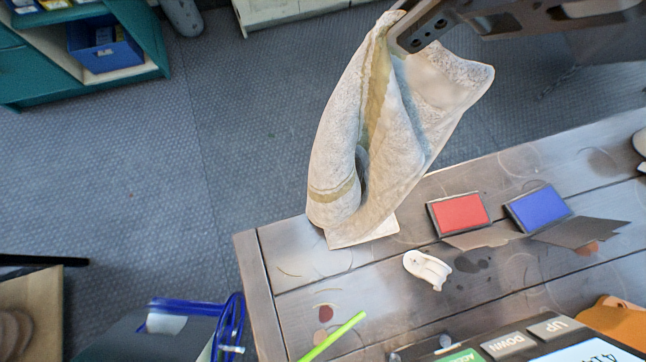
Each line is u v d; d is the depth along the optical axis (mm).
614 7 90
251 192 1524
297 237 528
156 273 1387
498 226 531
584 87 1729
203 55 1841
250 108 1701
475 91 184
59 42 1550
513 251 516
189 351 966
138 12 1605
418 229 531
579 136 593
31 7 1288
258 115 1684
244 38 1886
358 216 466
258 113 1689
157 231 1457
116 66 1631
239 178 1551
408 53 175
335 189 336
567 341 289
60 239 1448
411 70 190
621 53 1353
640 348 385
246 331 1299
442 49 172
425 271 478
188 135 1644
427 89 194
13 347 1084
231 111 1696
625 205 543
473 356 298
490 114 1674
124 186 1541
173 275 1384
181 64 1818
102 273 1390
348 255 516
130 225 1469
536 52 1823
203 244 1433
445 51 172
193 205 1502
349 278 503
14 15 1308
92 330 1308
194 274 1384
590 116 1661
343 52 1839
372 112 237
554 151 582
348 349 466
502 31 124
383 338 471
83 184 1547
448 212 527
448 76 180
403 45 161
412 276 503
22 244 1442
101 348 960
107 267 1399
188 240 1440
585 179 562
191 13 1763
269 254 518
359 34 1889
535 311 483
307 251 519
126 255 1418
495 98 1711
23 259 1122
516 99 1707
